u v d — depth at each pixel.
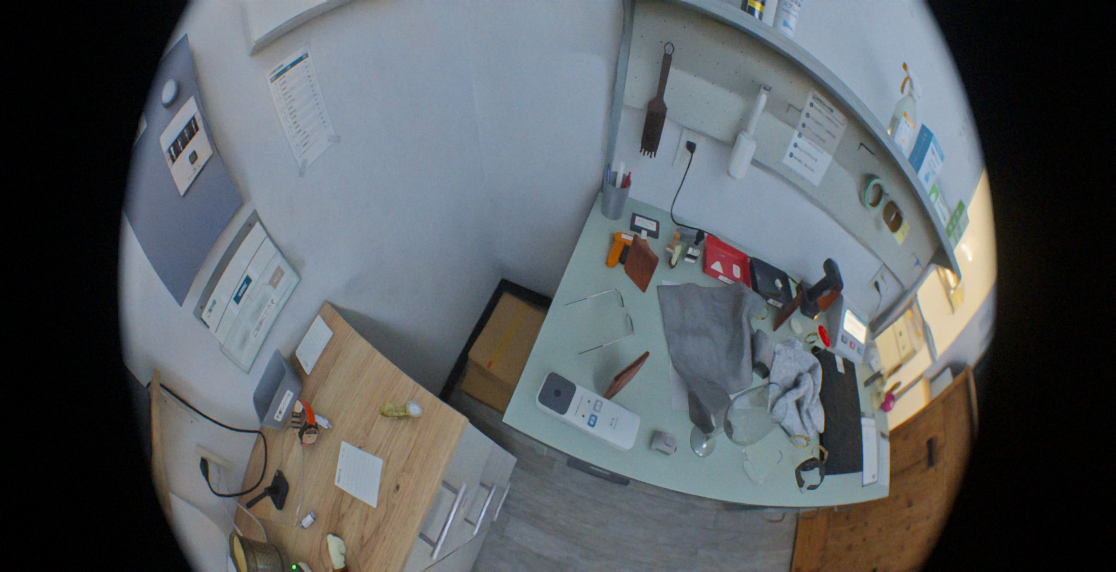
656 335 0.581
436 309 0.996
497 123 0.866
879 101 0.198
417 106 0.594
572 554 0.870
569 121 0.768
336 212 0.459
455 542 0.489
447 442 0.349
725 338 0.561
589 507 0.998
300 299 0.401
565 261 1.238
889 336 0.812
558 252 1.216
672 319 0.595
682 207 0.806
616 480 1.039
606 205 0.760
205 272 0.139
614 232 0.759
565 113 0.754
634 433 0.425
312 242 0.410
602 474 1.056
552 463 1.113
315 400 0.342
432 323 0.990
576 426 0.443
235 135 0.150
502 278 1.562
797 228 0.619
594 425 0.432
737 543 0.799
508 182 1.045
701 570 0.757
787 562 0.622
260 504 0.170
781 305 0.609
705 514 0.929
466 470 0.463
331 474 0.277
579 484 1.060
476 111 0.857
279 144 0.259
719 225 0.779
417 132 0.634
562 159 0.878
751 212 0.687
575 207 1.001
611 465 0.429
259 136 0.206
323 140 0.361
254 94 0.159
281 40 0.160
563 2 0.508
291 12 0.126
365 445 0.322
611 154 0.750
